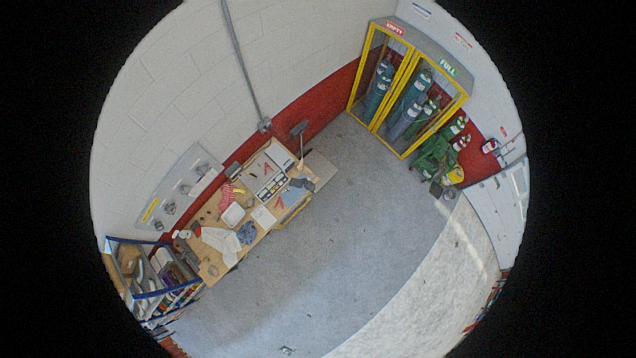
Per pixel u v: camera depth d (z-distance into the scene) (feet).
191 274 5.587
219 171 4.984
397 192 8.734
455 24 2.428
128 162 2.133
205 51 2.094
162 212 3.829
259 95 4.095
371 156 9.148
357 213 8.492
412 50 4.097
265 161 5.553
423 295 7.425
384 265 7.911
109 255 1.724
